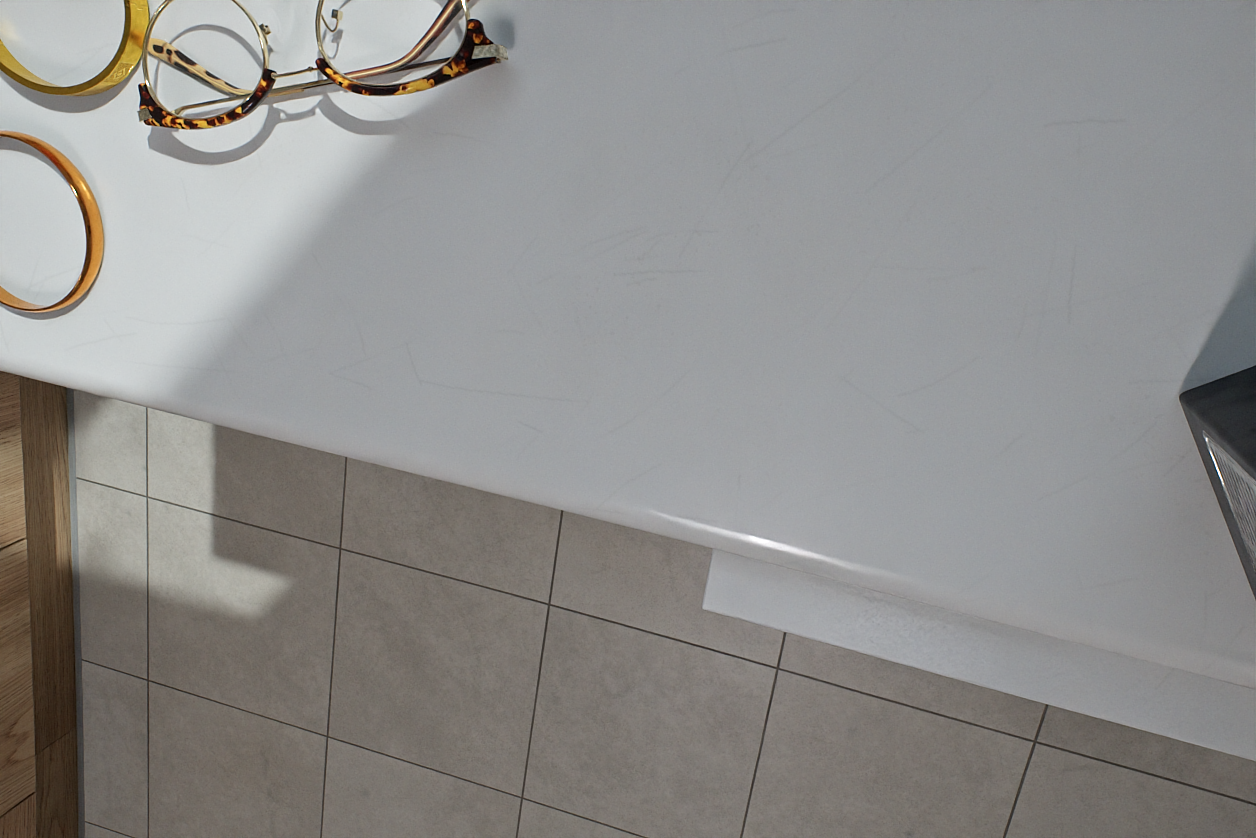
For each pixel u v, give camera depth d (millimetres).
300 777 1559
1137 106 268
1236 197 267
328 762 1536
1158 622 304
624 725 1377
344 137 330
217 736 1582
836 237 297
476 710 1436
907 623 344
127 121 350
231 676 1540
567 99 307
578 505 347
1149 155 270
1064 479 299
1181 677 324
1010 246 285
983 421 301
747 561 353
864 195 292
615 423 332
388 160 328
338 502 1400
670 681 1339
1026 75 272
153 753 1629
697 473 330
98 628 1585
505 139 316
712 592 360
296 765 1555
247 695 1542
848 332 304
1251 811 1179
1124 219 276
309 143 334
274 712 1537
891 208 291
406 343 345
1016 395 296
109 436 1473
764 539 330
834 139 290
